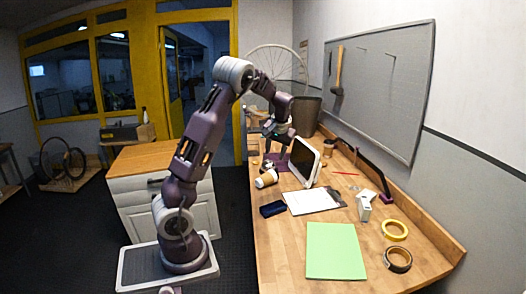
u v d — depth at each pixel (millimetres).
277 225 693
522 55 254
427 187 617
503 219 320
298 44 2222
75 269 1136
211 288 1241
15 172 1906
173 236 385
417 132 646
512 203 301
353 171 1056
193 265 412
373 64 887
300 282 479
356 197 795
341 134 1332
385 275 470
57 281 976
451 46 465
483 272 345
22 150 2076
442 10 461
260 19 2343
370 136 969
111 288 1086
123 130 2372
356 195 851
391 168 830
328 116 1537
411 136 683
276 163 1135
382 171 897
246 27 2363
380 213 727
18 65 1865
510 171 314
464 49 420
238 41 2418
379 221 685
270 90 561
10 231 1223
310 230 653
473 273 377
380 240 598
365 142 1044
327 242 599
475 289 354
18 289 763
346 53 1138
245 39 2419
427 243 552
